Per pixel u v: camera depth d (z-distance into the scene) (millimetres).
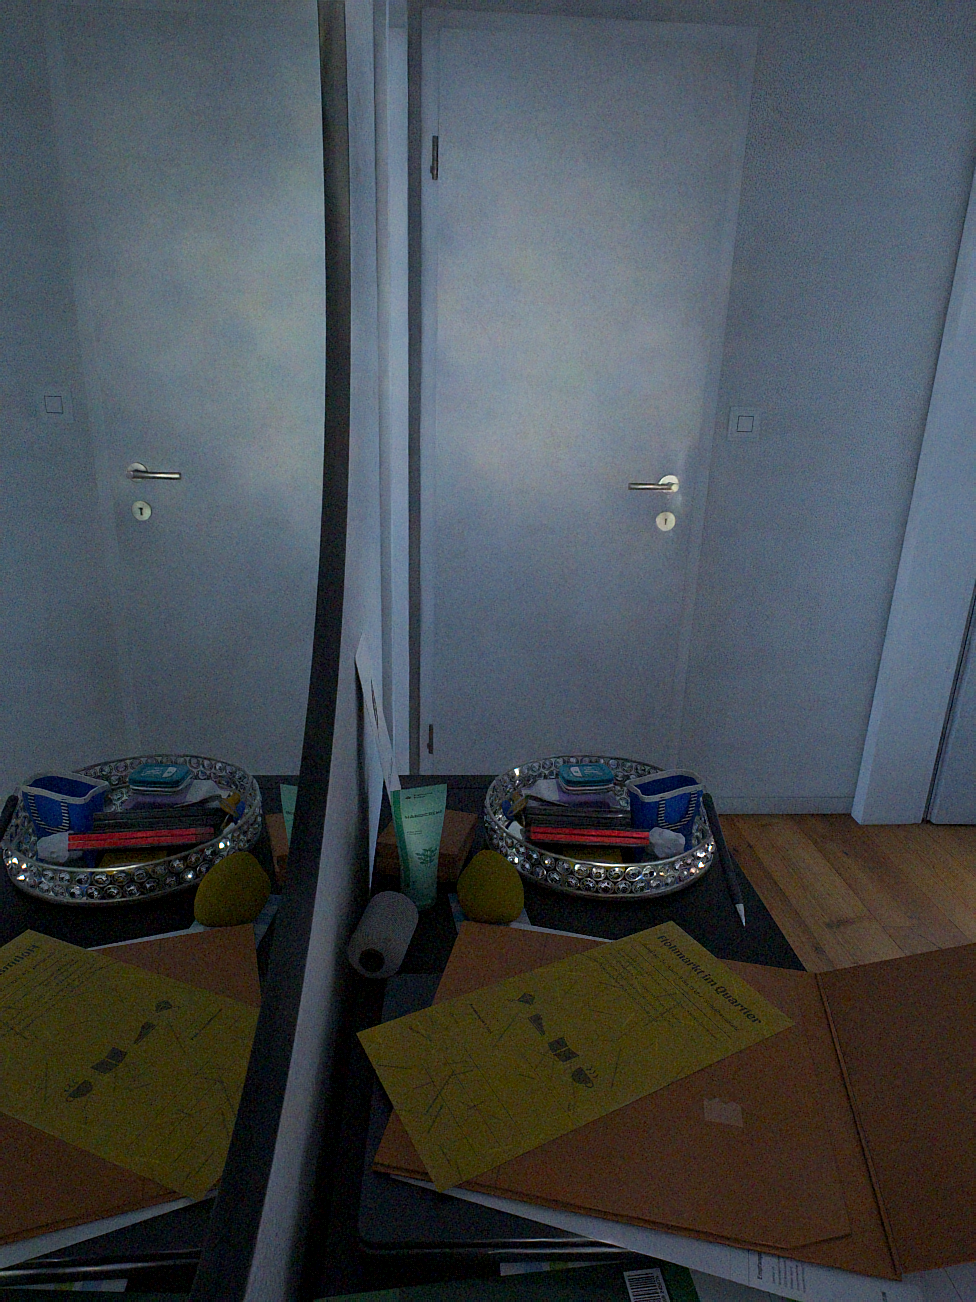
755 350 2122
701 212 1986
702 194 1974
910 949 1943
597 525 2216
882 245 2060
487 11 1843
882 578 2342
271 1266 417
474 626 2286
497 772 2434
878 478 2249
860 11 1897
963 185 2027
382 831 912
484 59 1859
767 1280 439
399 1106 532
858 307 2104
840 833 2453
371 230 1034
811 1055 587
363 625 954
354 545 836
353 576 828
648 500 2203
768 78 1928
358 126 848
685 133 1930
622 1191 480
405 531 2156
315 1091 575
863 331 2123
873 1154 507
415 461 2159
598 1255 462
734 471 2219
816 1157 505
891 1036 581
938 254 2075
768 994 642
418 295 2032
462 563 2227
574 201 1962
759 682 2423
